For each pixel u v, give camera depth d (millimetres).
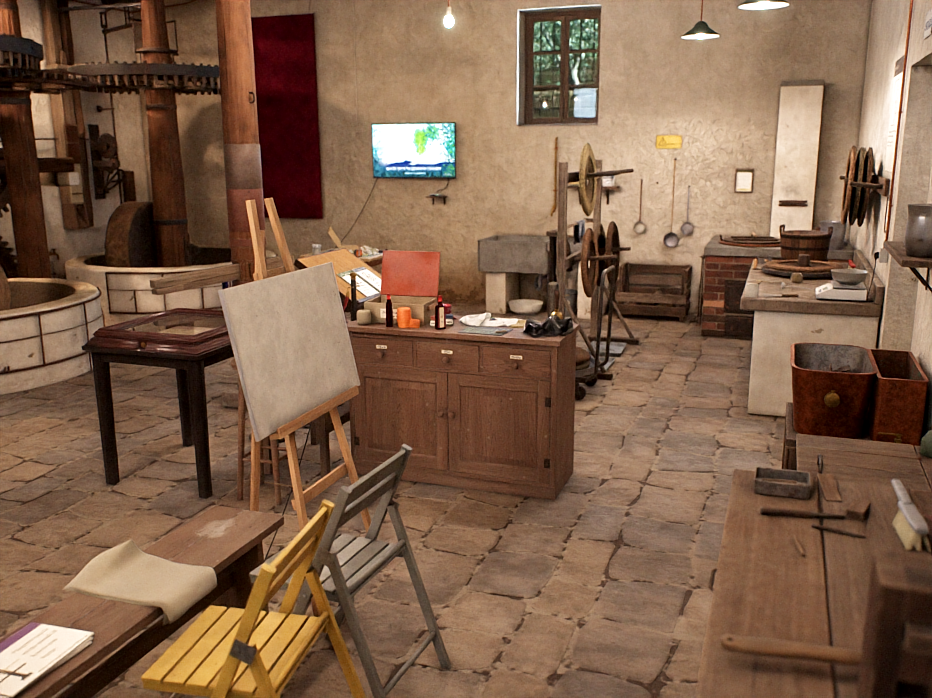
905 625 1200
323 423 4673
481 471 4578
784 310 5648
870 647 1254
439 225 10150
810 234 7393
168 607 2581
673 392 6440
